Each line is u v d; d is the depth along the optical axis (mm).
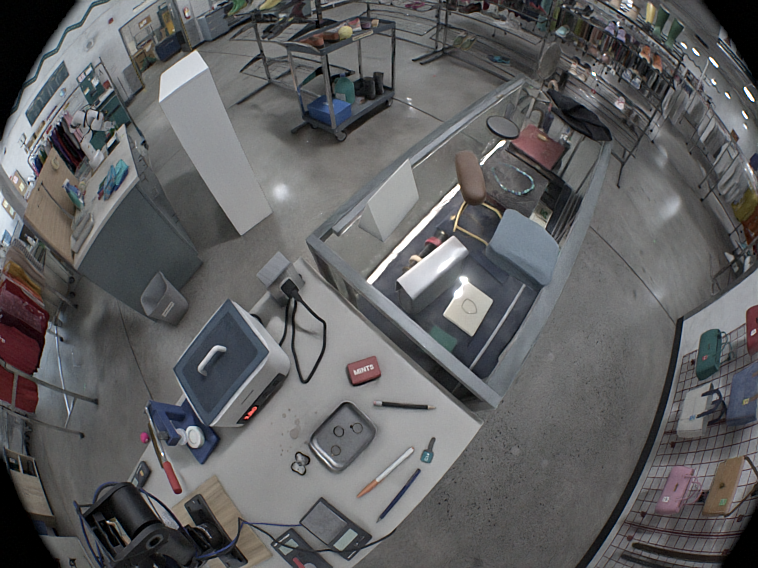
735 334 657
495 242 549
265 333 530
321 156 2021
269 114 2305
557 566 957
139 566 180
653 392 1318
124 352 1448
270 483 474
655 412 1261
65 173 824
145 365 1425
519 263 535
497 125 746
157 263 1339
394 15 3601
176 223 1473
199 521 403
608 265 1682
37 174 837
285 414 530
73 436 1083
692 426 699
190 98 852
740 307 654
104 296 1620
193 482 455
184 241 1460
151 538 151
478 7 1812
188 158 2157
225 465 480
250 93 2470
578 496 1137
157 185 1669
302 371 563
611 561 704
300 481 480
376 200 531
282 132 2169
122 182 920
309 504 462
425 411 534
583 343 1482
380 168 1957
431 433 518
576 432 1290
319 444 507
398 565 1060
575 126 788
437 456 501
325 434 515
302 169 1974
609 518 1023
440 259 686
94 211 873
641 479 1000
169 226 1299
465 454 1292
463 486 1229
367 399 544
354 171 1949
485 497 1198
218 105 995
